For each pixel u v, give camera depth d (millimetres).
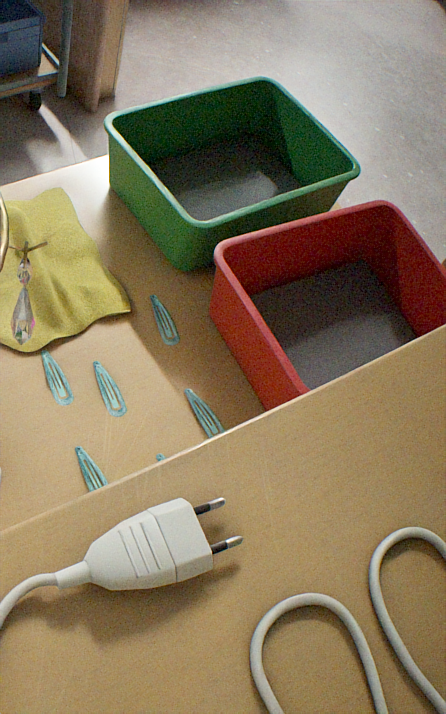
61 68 1763
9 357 582
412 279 573
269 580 322
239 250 548
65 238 622
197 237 566
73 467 542
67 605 318
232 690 300
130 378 574
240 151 674
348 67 2170
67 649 309
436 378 369
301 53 2185
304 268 605
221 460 348
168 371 577
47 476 538
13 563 326
